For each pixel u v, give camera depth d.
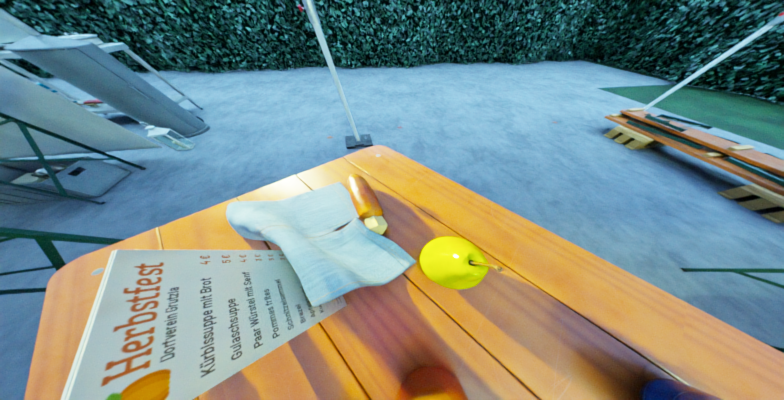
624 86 3.012
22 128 0.948
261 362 0.152
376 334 0.166
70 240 0.537
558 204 1.189
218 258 0.113
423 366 0.151
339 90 1.184
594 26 3.632
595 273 0.206
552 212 1.143
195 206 1.147
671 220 1.109
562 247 0.228
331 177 0.315
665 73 3.422
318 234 0.232
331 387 0.143
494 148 1.649
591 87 2.953
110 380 0.056
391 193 0.290
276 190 0.292
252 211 0.210
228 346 0.085
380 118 2.058
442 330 0.168
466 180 1.343
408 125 1.946
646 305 0.184
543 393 0.142
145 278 0.080
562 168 1.455
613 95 2.679
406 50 3.469
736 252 0.967
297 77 3.176
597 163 1.507
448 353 0.157
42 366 0.149
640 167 1.475
